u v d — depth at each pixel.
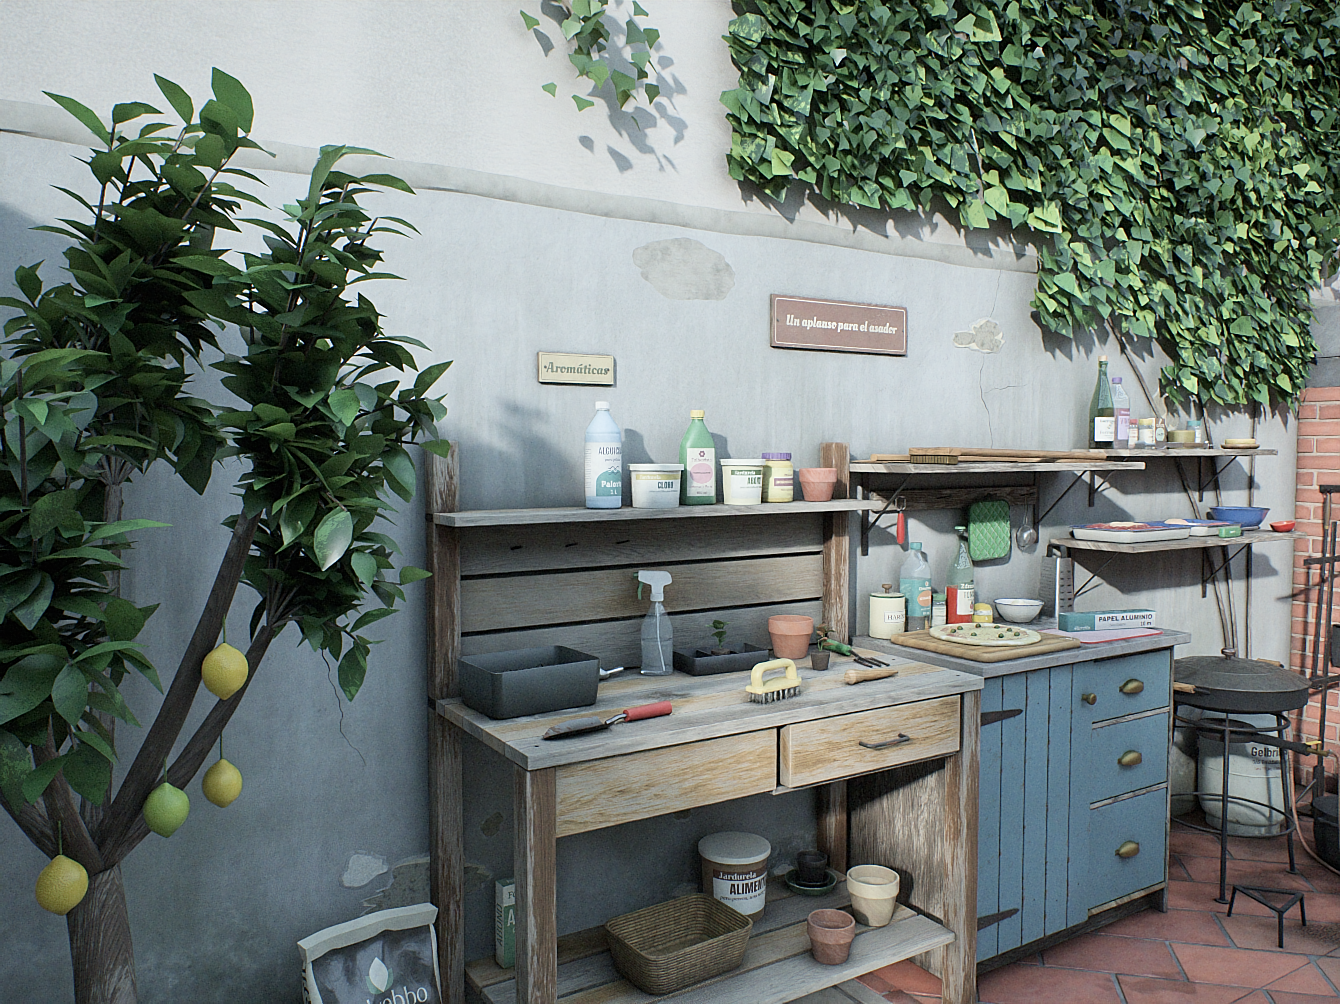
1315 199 4.038
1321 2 4.058
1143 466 3.198
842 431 2.945
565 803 1.917
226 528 2.083
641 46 2.534
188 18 1.999
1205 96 3.677
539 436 2.442
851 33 2.800
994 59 3.197
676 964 2.217
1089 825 2.860
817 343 2.865
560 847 2.524
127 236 1.401
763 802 2.856
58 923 1.958
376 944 2.097
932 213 3.089
